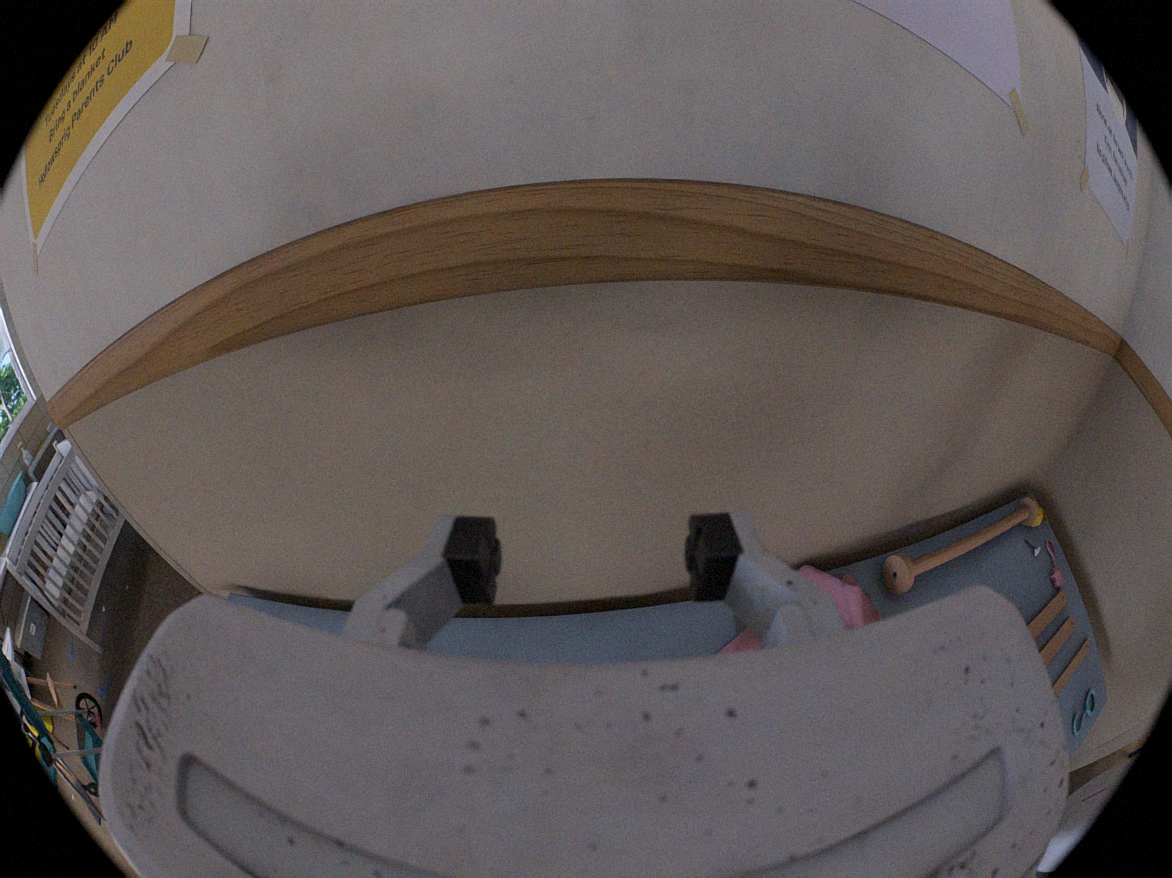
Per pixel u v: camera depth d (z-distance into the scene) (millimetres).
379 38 114
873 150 170
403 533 416
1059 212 142
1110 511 303
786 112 163
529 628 523
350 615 69
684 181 198
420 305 242
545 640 510
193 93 83
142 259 150
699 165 192
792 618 68
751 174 195
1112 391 300
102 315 159
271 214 175
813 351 289
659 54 143
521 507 395
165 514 383
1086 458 419
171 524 402
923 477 444
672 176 198
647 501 403
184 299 187
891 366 303
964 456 427
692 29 129
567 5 118
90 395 202
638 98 163
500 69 145
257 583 526
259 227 178
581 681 54
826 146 175
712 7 116
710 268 234
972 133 132
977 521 555
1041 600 372
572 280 238
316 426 302
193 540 433
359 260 206
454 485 366
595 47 140
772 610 79
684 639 500
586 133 178
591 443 341
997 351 289
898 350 290
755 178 196
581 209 204
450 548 90
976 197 173
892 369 305
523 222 206
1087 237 140
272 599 572
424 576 82
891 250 217
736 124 172
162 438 282
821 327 274
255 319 217
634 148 185
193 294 188
